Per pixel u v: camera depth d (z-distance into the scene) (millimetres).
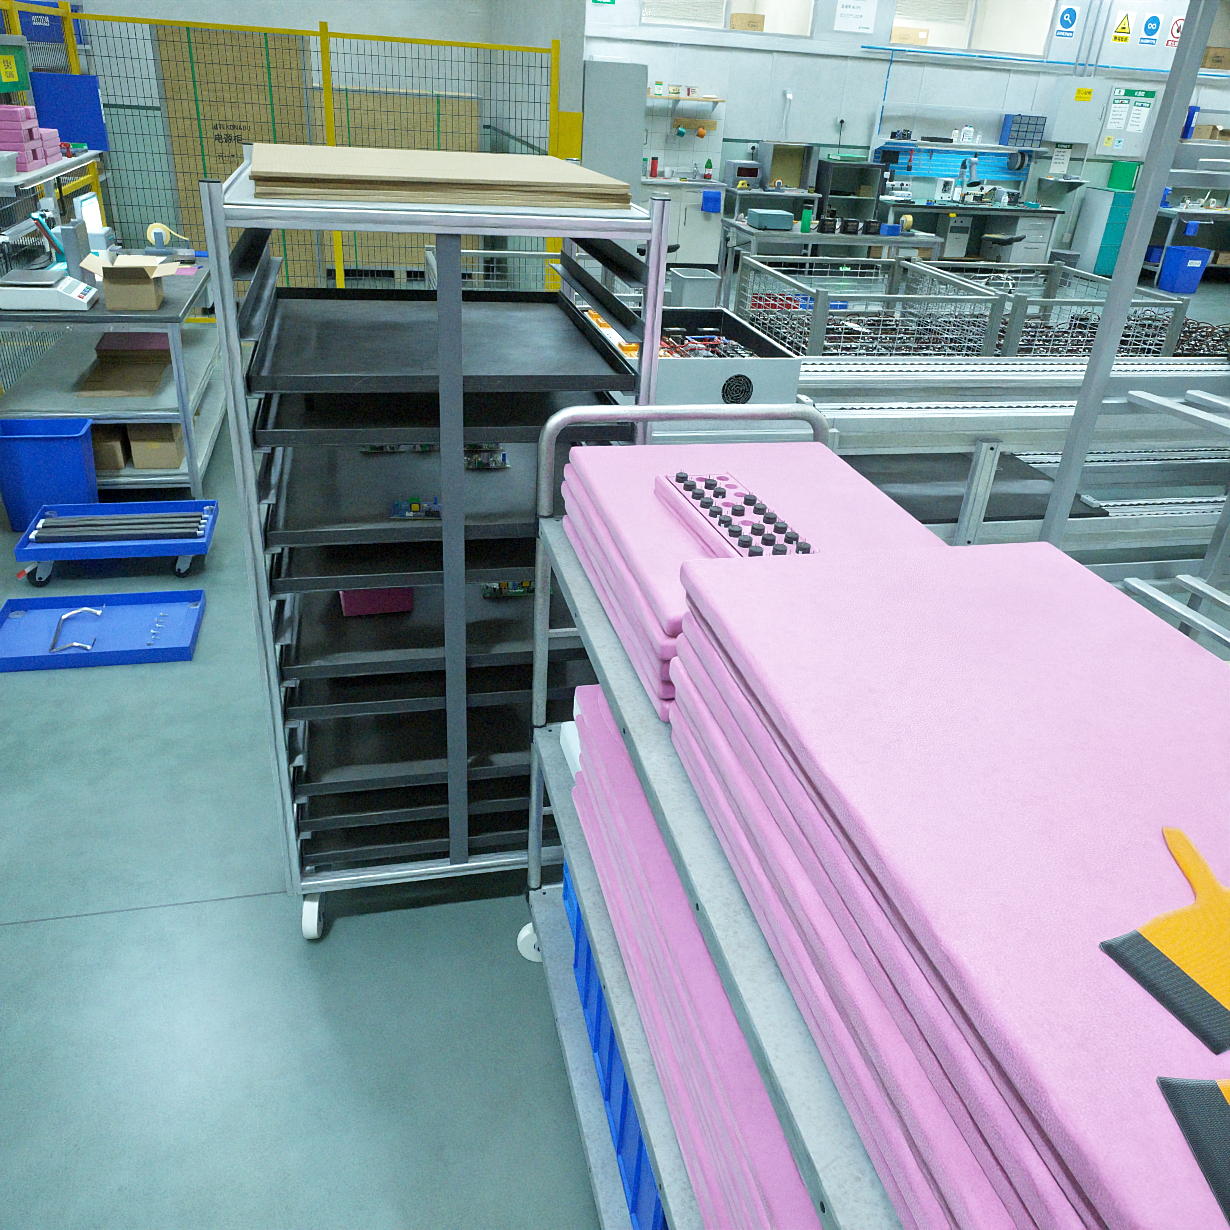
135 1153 1771
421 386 1727
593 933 1493
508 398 2042
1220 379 1764
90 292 3986
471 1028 2044
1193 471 4725
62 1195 1699
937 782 743
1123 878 663
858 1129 740
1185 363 4641
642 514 1398
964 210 10367
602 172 6763
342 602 2143
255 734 2879
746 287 5932
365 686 2094
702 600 1000
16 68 4476
